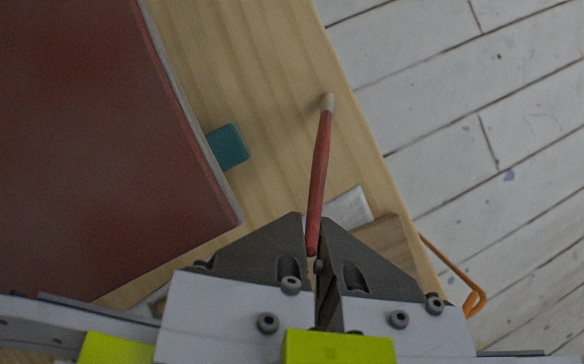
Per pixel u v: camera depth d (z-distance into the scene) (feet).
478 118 4.052
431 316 0.430
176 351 0.292
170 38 0.989
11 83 0.550
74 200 0.609
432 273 1.275
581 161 4.445
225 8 1.019
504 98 4.090
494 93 4.054
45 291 0.605
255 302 0.366
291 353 0.302
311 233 0.530
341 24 3.578
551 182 4.364
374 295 0.439
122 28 0.600
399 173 3.893
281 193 1.123
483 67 3.989
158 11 0.969
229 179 1.080
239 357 0.312
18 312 0.276
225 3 1.017
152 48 0.626
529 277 4.441
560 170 4.378
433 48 3.830
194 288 0.350
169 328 0.308
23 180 0.575
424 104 3.876
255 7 1.041
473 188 4.123
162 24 0.977
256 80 1.068
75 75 0.585
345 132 1.150
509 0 3.979
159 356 0.281
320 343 0.319
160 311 1.020
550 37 4.154
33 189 0.582
